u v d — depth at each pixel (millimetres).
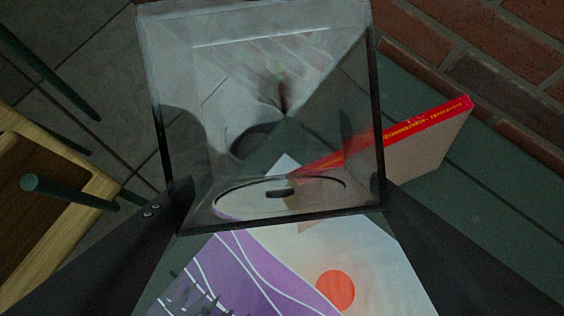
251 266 495
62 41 1285
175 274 492
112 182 687
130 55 1271
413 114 559
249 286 488
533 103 510
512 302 74
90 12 1318
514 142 591
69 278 84
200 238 506
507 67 494
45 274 640
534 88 492
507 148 545
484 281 81
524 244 506
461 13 477
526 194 526
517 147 547
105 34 1294
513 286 79
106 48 1278
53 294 78
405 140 405
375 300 484
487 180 531
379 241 505
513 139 587
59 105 1220
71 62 1263
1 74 1249
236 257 498
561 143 531
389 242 505
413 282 491
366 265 496
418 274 107
